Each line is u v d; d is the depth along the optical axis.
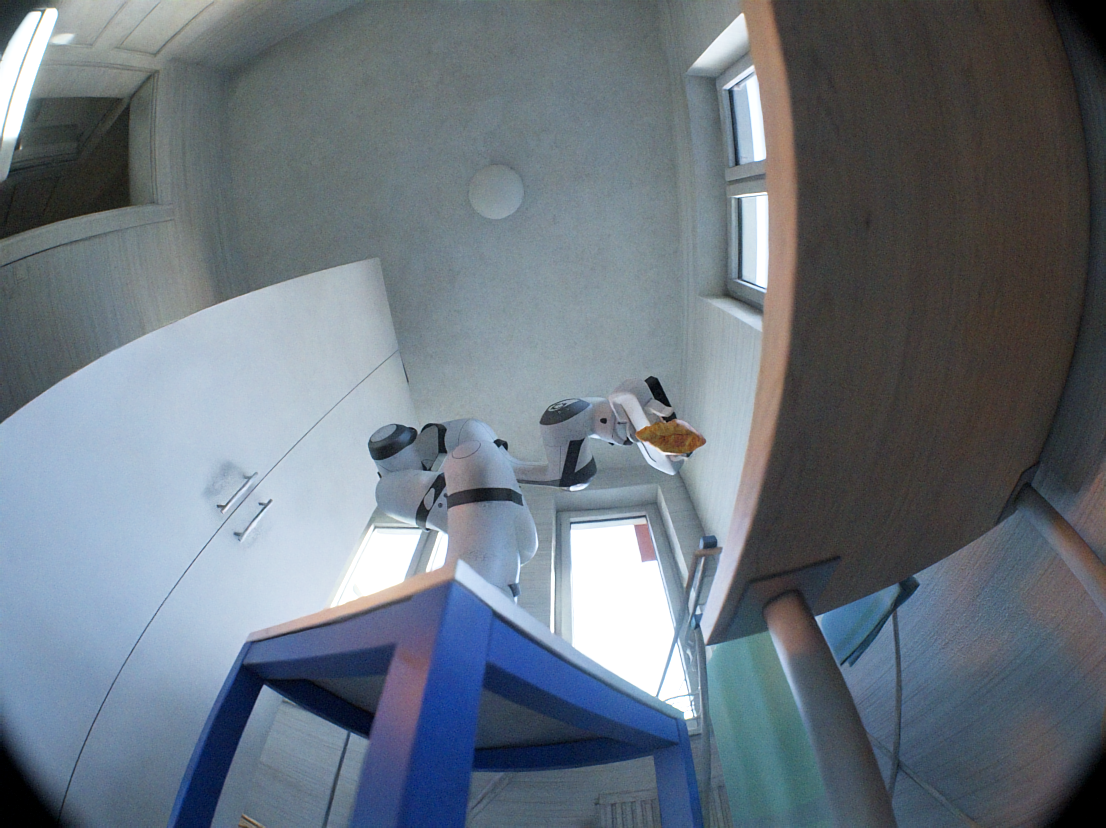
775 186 0.137
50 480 0.200
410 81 1.551
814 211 0.127
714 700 0.610
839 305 0.146
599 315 2.215
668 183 1.853
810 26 0.084
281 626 0.254
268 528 0.824
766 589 0.236
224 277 1.792
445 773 0.098
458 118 1.683
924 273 0.133
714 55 1.069
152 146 0.917
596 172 1.839
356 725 0.306
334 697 0.311
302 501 1.002
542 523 2.260
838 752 0.116
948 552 0.258
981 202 0.105
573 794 0.859
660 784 0.247
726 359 1.582
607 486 2.521
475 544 0.466
